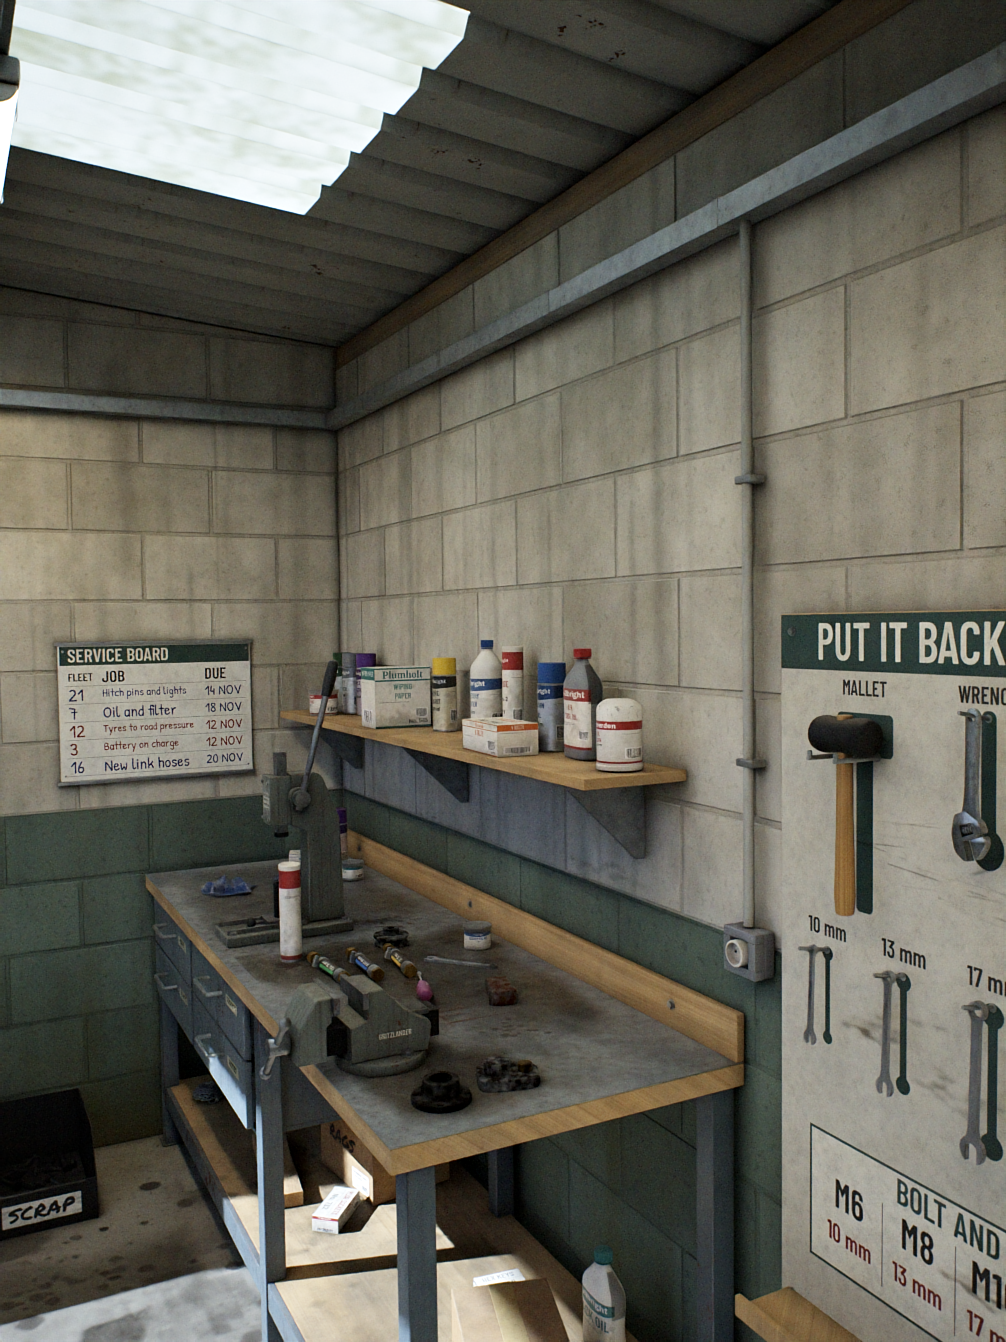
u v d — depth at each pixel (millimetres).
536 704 2697
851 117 1733
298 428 3876
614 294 2348
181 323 3681
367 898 3287
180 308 3576
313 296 3386
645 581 2273
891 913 1681
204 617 3744
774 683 1934
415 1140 1733
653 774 2123
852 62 1727
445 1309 2436
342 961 2668
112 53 2041
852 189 1737
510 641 2808
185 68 2098
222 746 3770
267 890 3402
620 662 2364
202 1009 2970
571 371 2506
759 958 1930
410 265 3073
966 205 1552
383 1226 2780
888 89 1665
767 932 1943
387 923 3007
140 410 3577
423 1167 1735
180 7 1896
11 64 1797
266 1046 1963
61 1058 3571
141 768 3648
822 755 1716
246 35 1959
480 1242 2702
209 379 3732
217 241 2968
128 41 2039
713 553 2074
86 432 3554
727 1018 2040
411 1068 2005
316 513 3915
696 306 2096
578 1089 1917
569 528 2535
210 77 2122
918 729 1625
